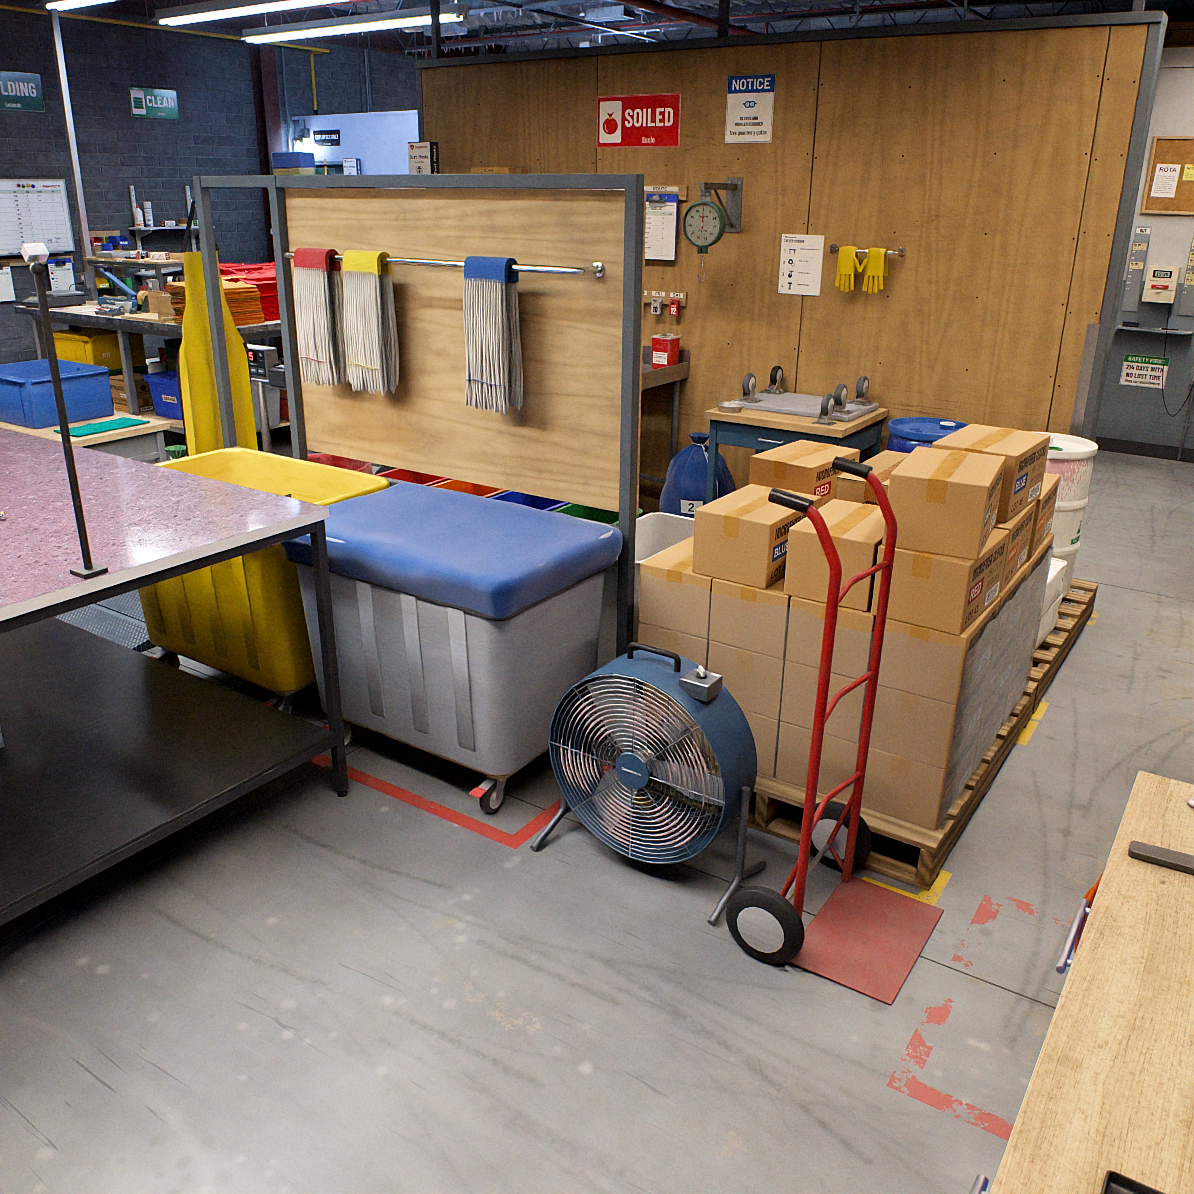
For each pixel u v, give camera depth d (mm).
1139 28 3933
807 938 2558
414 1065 2177
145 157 9468
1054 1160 942
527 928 2595
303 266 3464
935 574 2551
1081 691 3882
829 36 4571
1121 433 7554
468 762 3028
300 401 3855
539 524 3152
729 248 5154
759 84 4819
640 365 3008
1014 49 4195
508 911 2655
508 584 2690
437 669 2961
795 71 4712
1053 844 2954
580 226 2978
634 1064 2189
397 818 3043
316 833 2965
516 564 2799
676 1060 2200
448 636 2886
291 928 2579
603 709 2715
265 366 4720
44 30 8474
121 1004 2323
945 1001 2368
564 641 3051
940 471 2572
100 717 3120
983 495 2463
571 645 3091
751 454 5432
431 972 2442
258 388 4841
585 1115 2063
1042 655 3842
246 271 8216
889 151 4591
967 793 2974
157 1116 2039
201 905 2655
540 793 3181
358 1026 2277
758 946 2464
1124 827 1453
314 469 3809
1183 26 6730
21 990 2355
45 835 2543
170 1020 2281
